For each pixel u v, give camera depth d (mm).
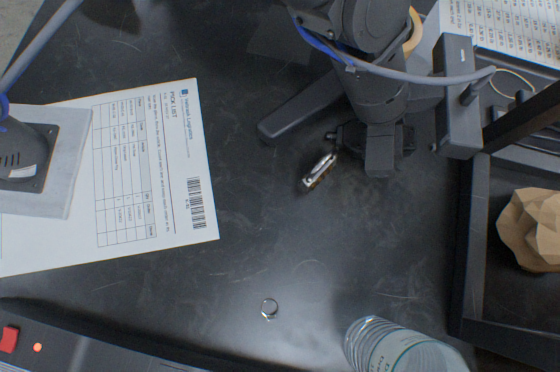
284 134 359
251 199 374
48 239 349
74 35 425
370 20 189
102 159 378
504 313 351
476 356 337
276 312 336
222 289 345
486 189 365
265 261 356
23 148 322
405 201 382
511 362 336
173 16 440
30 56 164
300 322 340
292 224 368
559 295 359
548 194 344
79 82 405
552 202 326
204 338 331
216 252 356
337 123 406
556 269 333
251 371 308
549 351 213
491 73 219
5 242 345
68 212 357
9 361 273
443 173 395
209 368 289
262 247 360
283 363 327
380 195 383
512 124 313
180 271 348
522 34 466
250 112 404
